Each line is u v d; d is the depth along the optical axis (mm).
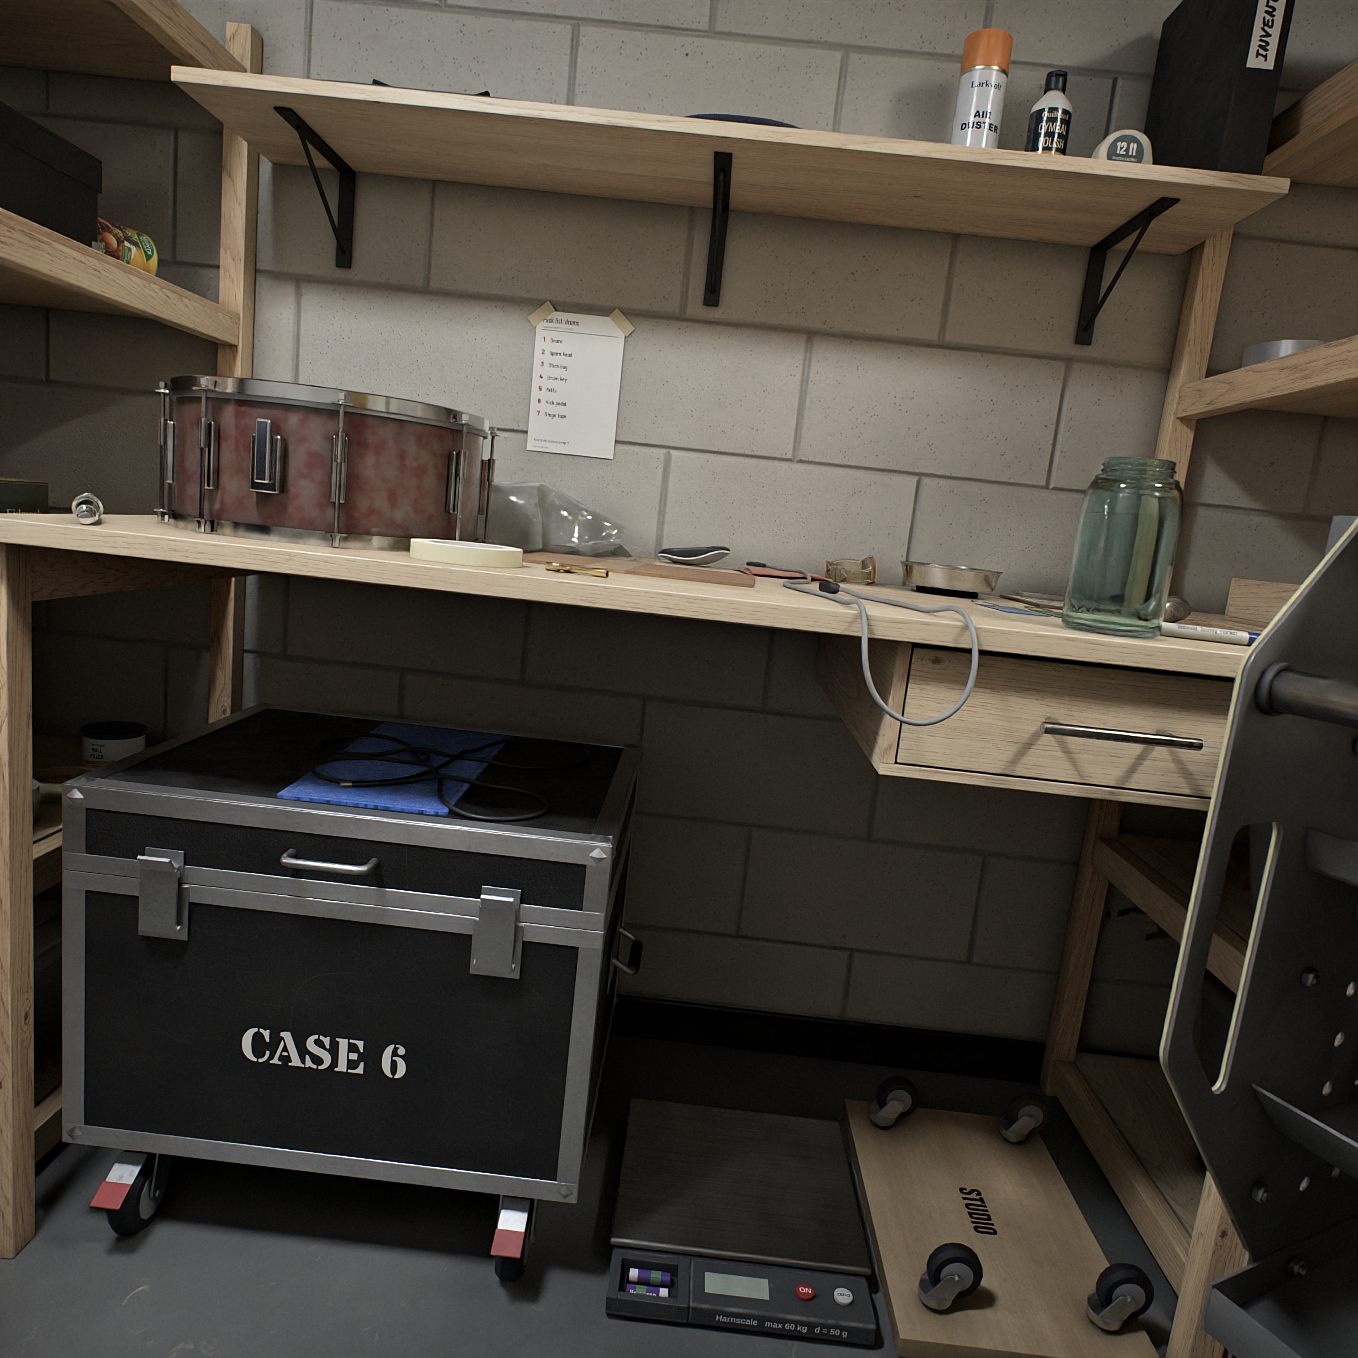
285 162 1457
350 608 1580
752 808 1612
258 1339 1015
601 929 1030
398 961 1046
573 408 1514
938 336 1479
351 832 1022
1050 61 1411
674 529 1541
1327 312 1454
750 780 1605
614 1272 1115
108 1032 1072
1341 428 1481
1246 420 1484
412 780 1133
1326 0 1386
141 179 1482
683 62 1429
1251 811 616
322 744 1272
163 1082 1080
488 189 1467
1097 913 1579
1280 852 642
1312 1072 724
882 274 1467
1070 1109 1542
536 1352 1035
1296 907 666
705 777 1607
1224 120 1171
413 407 1031
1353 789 670
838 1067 1653
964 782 953
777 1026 1667
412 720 1466
